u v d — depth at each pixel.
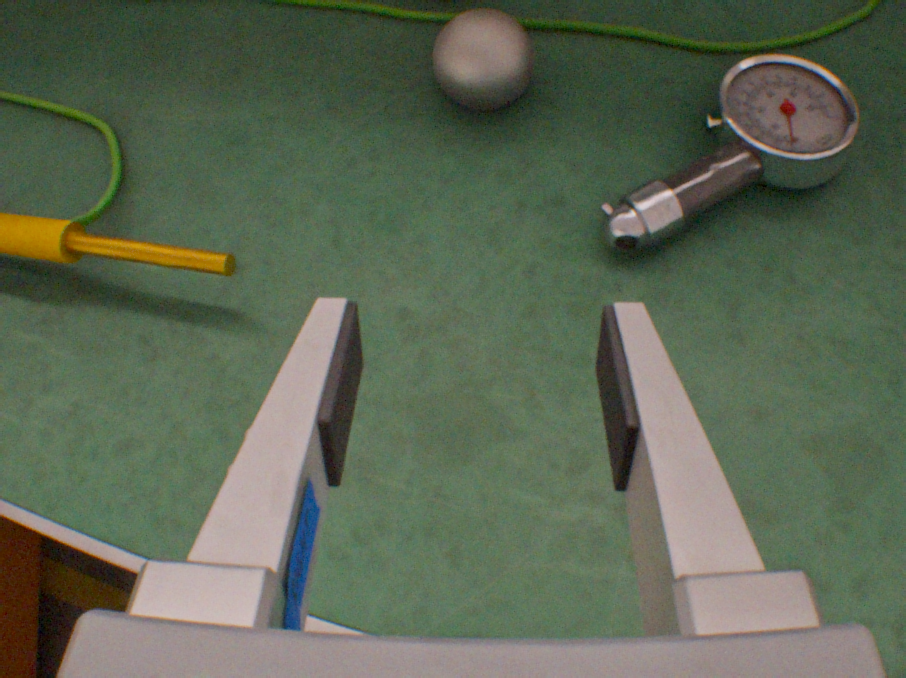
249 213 0.286
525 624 0.213
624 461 0.120
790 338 0.245
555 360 0.249
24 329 0.273
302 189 0.289
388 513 0.231
